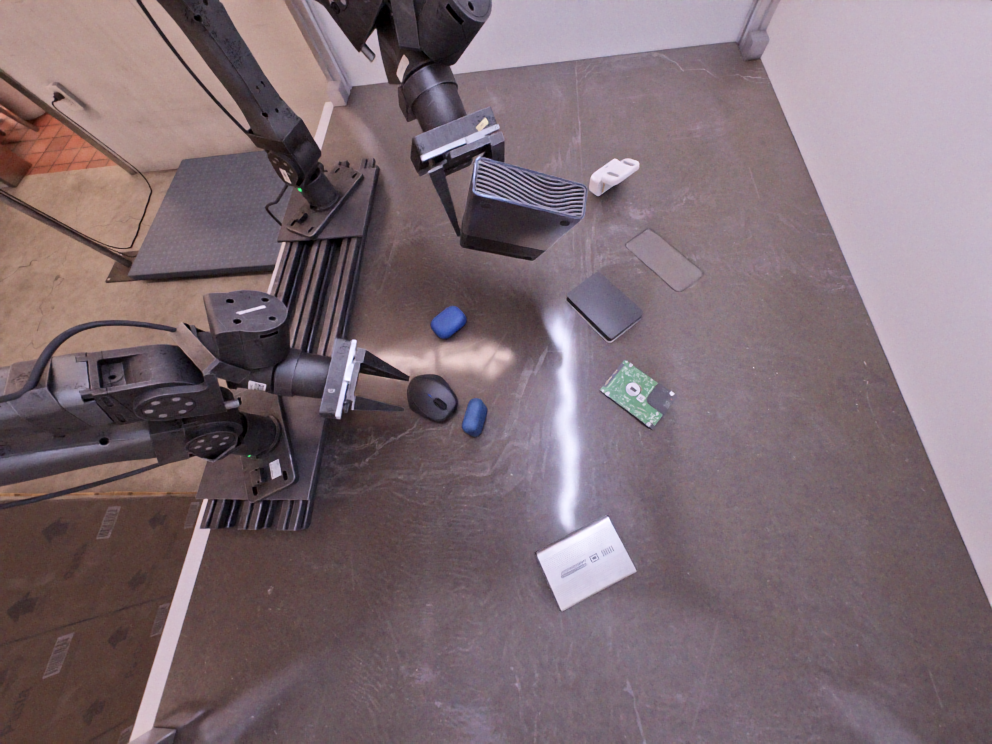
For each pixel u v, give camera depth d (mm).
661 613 412
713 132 682
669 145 682
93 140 1970
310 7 711
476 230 412
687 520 444
